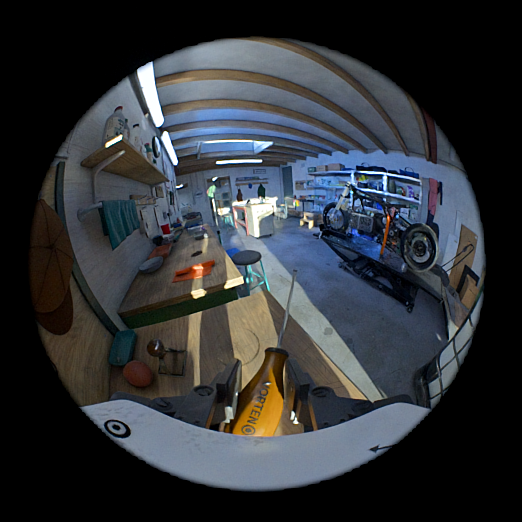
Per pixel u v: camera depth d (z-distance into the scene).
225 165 4.634
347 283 1.644
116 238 0.314
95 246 0.253
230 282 0.455
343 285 1.623
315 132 1.868
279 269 2.140
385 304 1.169
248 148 3.192
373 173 1.943
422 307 0.870
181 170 3.634
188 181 4.392
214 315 0.345
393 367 0.541
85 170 0.122
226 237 3.890
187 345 0.261
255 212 3.134
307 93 0.625
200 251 0.706
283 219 5.441
